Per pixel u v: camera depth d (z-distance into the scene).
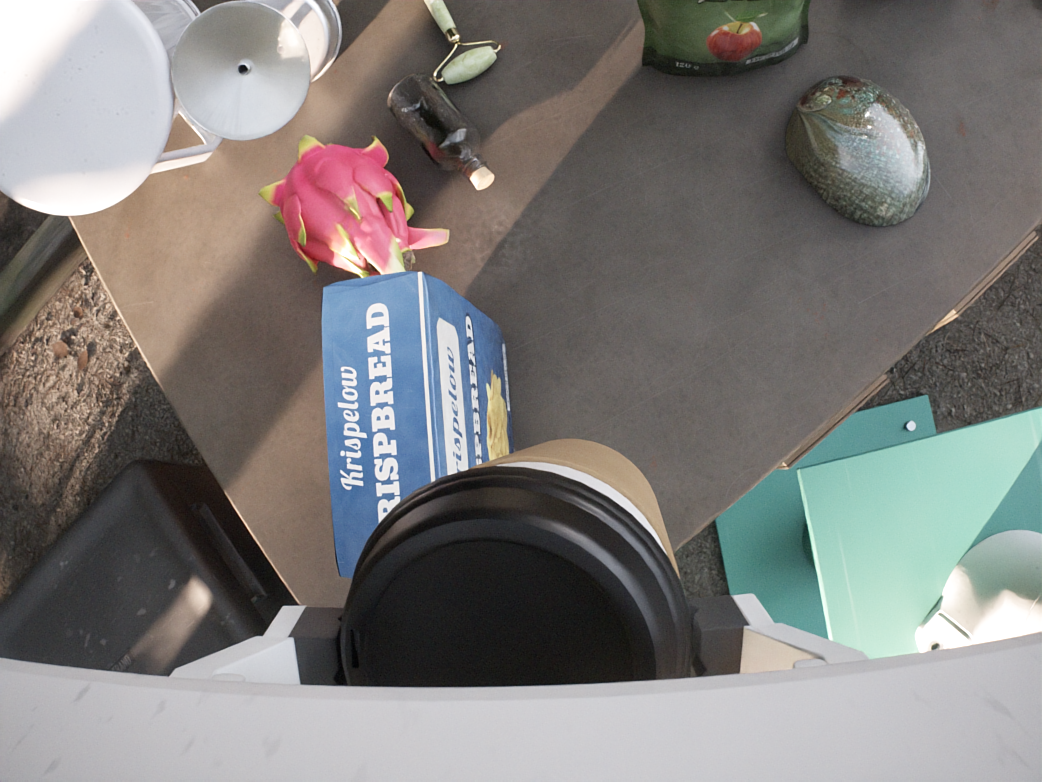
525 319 0.535
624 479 0.170
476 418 0.433
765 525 1.379
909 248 0.490
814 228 0.505
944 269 0.484
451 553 0.130
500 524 0.126
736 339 0.507
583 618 0.128
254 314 0.577
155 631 0.953
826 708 0.094
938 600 0.601
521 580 0.128
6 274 1.674
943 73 0.497
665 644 0.126
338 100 0.585
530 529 0.125
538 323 0.533
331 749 0.089
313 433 0.556
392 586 0.132
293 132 0.589
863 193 0.477
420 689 0.105
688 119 0.529
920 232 0.490
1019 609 0.477
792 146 0.505
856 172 0.473
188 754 0.085
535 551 0.128
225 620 0.930
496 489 0.134
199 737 0.089
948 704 0.090
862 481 0.625
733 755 0.086
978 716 0.087
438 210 0.557
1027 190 0.477
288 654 0.136
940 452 0.615
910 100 0.500
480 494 0.132
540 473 0.137
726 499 0.497
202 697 0.099
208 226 0.595
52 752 0.081
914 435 1.343
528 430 0.527
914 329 0.484
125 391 1.682
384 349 0.371
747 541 1.382
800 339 0.499
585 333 0.527
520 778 0.084
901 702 0.093
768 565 1.370
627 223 0.529
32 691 0.095
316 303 0.567
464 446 0.402
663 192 0.527
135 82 0.425
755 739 0.089
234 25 0.420
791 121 0.511
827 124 0.475
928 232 0.489
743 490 0.496
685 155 0.527
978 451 0.608
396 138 0.570
